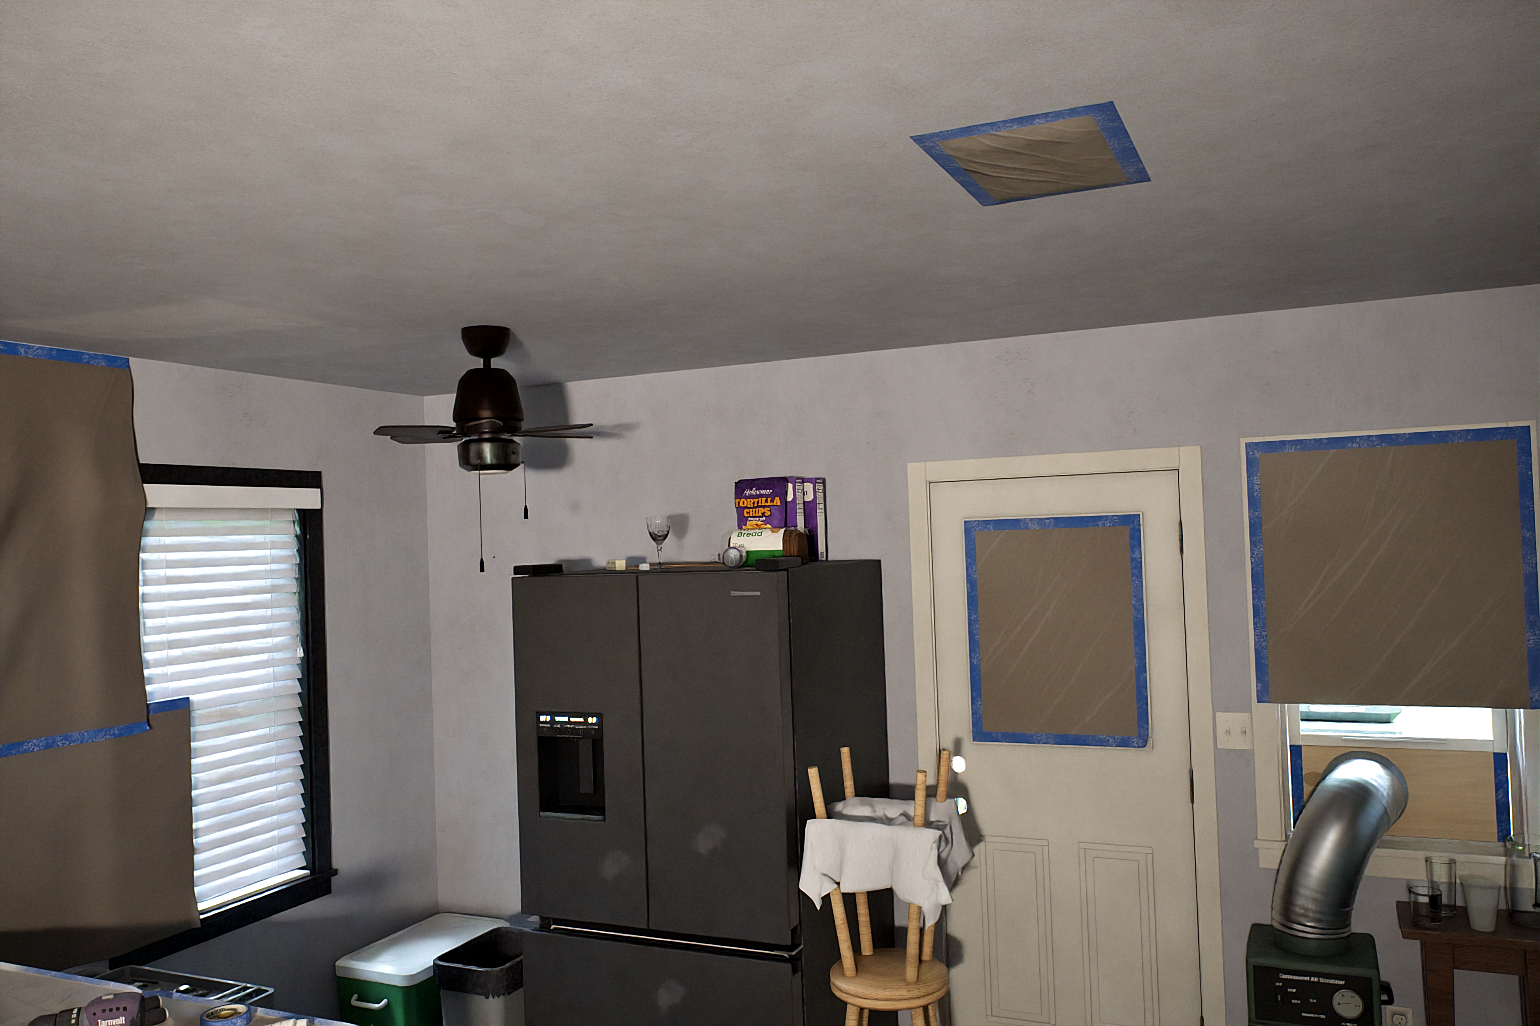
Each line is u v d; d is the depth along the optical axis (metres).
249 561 4.206
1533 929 3.236
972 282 3.096
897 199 2.296
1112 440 3.874
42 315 3.095
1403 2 1.491
